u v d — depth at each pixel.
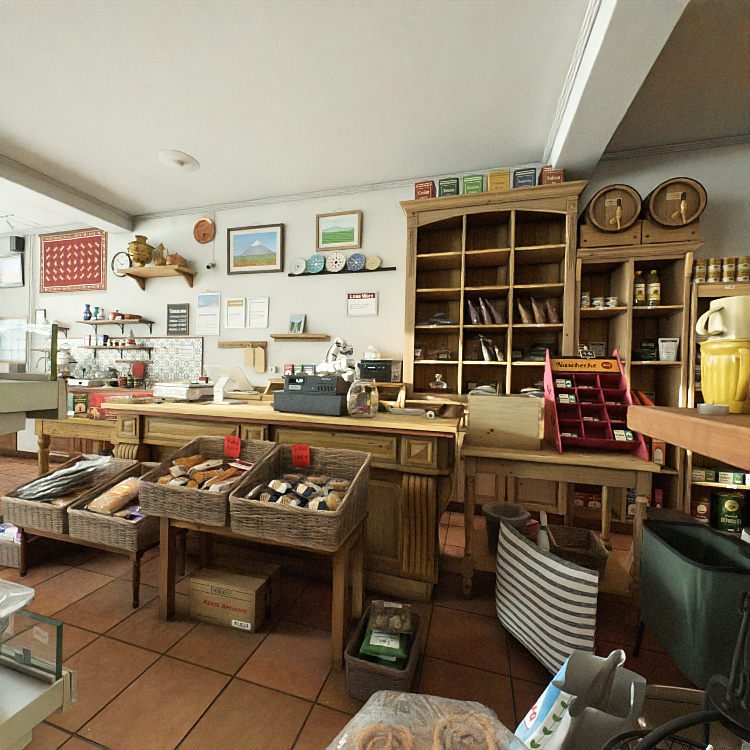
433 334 3.433
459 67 2.196
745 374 0.557
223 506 1.428
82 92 2.474
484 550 1.962
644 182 2.948
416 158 3.135
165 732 1.126
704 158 2.831
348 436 1.835
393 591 1.843
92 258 4.713
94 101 2.556
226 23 1.954
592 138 2.474
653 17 1.638
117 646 1.466
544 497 2.754
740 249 2.767
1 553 2.024
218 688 1.285
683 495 2.544
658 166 2.920
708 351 0.622
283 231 3.915
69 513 1.760
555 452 1.772
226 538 2.150
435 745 0.411
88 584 1.877
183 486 1.477
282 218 3.918
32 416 0.401
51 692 0.390
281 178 3.517
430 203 2.981
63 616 1.633
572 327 2.712
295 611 1.707
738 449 0.423
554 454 1.725
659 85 2.293
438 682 1.334
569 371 2.014
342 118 2.664
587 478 1.659
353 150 3.044
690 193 2.509
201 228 4.223
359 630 1.391
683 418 0.538
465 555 1.824
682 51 2.052
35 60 2.224
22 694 0.380
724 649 1.124
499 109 2.534
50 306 4.968
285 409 1.949
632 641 1.567
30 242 5.046
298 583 1.933
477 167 3.247
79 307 4.807
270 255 3.938
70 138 2.980
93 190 3.853
